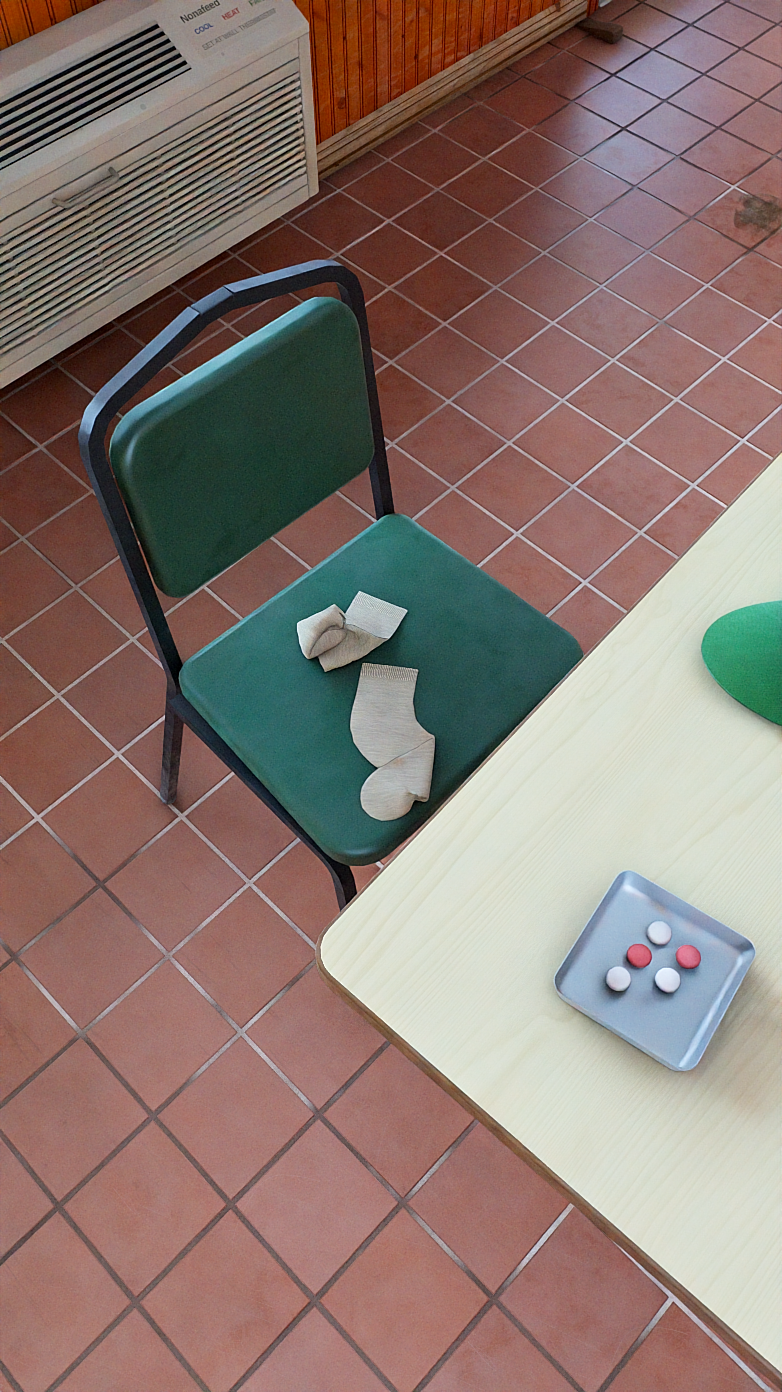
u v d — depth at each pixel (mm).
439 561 1471
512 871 949
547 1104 852
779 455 1189
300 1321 1431
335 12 2387
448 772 1311
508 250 2504
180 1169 1524
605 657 1059
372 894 939
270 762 1319
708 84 2831
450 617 1425
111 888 1732
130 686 1920
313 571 1465
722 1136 839
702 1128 842
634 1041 852
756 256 2490
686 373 2303
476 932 921
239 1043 1610
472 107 2787
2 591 2025
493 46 2806
